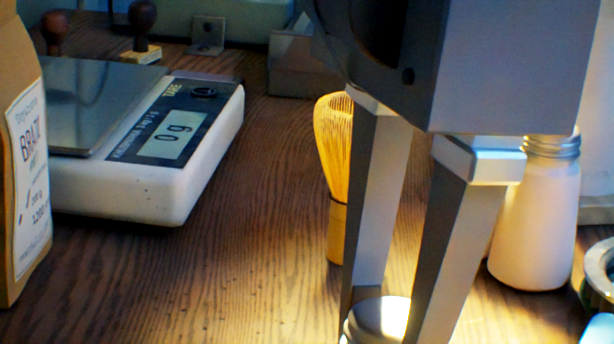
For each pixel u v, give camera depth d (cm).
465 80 36.3
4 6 63.8
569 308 69.5
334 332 65.0
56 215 77.5
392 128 44.8
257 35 119.1
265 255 73.9
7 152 60.7
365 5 36.8
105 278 69.3
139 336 63.0
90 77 88.8
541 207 68.8
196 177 76.8
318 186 85.7
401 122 44.9
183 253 73.4
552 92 37.7
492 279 72.8
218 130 83.3
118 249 73.2
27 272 66.7
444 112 36.4
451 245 39.4
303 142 94.6
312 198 83.4
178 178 73.3
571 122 38.5
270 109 102.1
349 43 38.6
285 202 82.4
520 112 37.5
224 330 64.4
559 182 68.3
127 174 73.5
